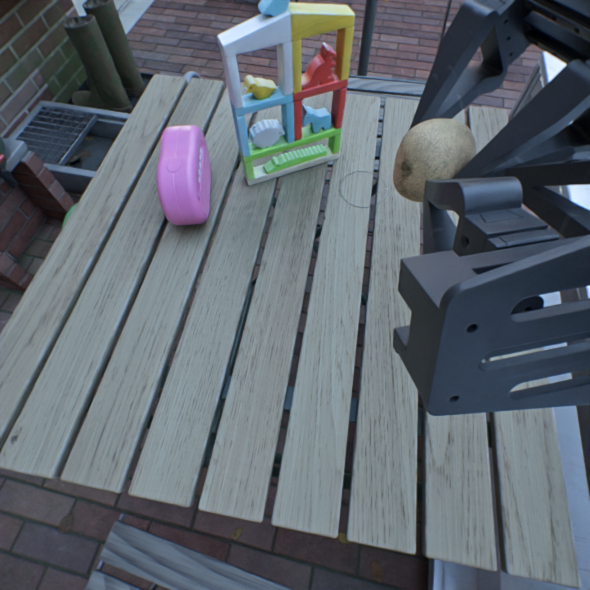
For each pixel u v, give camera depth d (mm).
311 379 377
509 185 112
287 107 426
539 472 335
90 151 1533
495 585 668
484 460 340
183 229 470
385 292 425
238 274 438
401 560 874
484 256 96
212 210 485
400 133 554
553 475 334
